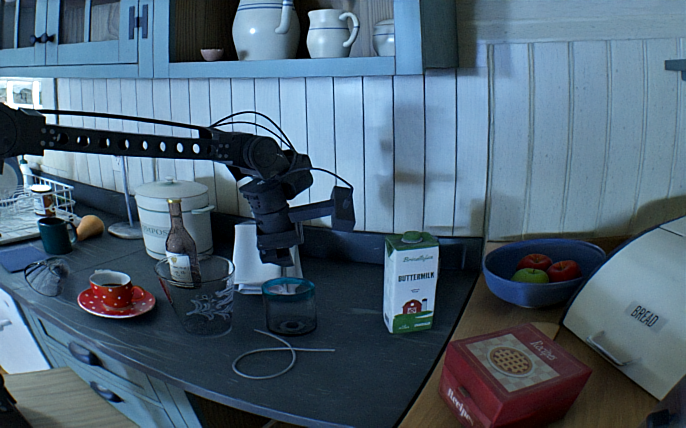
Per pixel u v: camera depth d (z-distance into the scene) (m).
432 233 0.980
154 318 0.683
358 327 0.693
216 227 1.180
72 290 0.738
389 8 1.035
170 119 1.260
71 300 0.689
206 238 1.046
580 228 0.862
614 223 0.831
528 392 0.304
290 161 0.753
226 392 0.458
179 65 0.860
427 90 1.001
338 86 1.077
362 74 0.727
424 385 0.499
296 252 0.946
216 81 1.202
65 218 1.139
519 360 0.381
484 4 0.973
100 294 0.667
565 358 0.358
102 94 1.373
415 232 0.706
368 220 1.038
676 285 0.422
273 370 0.537
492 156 0.953
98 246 1.033
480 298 0.771
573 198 0.876
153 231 0.993
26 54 1.077
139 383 0.573
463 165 0.964
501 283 0.681
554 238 0.883
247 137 0.691
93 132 0.503
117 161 1.335
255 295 0.834
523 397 0.297
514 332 0.456
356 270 0.976
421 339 0.630
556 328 0.572
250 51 0.951
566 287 0.623
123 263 0.942
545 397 0.301
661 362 0.311
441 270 0.943
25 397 0.342
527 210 0.914
